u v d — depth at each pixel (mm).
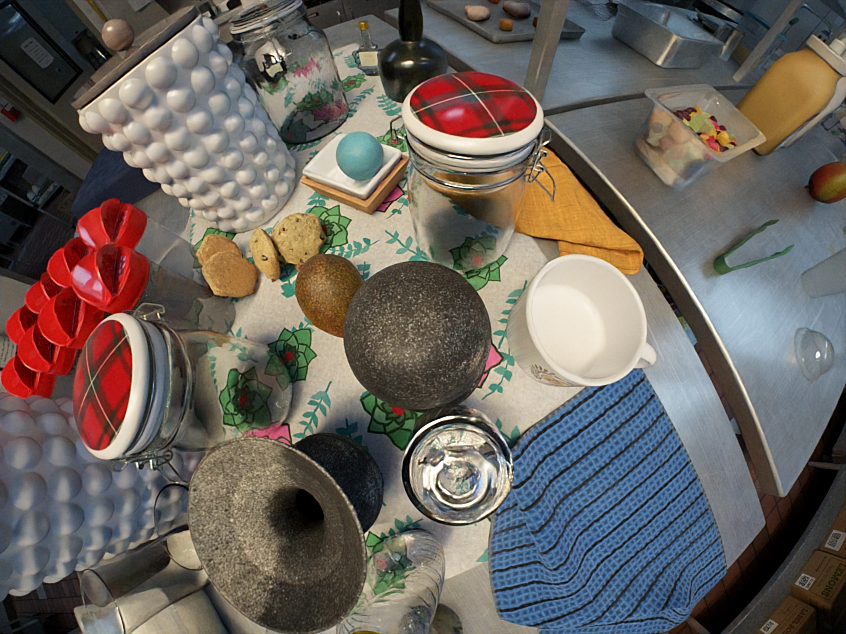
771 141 316
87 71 1038
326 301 222
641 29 417
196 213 276
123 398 94
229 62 177
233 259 270
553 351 261
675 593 170
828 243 301
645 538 208
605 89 407
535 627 191
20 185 1662
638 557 202
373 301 144
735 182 339
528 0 528
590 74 424
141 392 99
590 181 364
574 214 296
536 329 268
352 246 312
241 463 134
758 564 742
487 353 162
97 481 117
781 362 247
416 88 143
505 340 274
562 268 232
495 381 263
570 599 186
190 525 111
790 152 381
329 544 134
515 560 213
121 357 100
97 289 138
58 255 146
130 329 107
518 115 129
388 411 260
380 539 224
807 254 294
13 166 1393
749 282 284
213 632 168
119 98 111
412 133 137
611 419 244
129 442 94
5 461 59
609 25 530
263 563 125
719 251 299
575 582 188
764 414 232
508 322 267
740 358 255
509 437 248
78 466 110
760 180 344
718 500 210
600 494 224
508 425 251
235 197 268
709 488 216
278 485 149
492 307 284
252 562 123
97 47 1127
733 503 206
